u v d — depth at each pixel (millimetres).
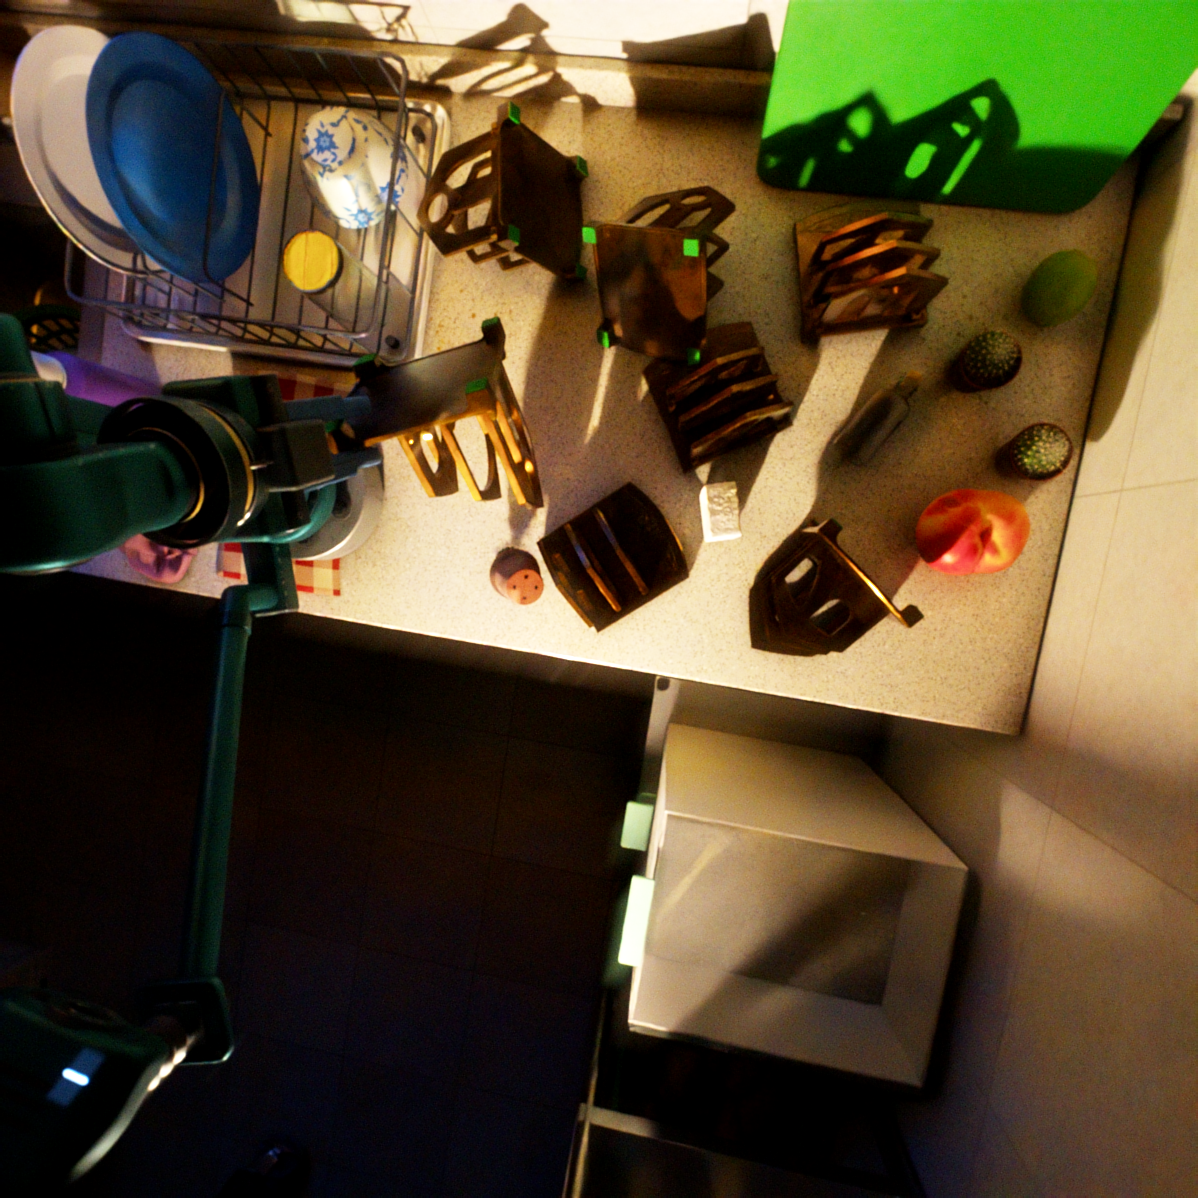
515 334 743
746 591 732
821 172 673
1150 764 528
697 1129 1059
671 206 659
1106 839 563
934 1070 779
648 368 712
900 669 718
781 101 612
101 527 258
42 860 1808
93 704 1761
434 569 771
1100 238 669
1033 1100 599
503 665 1625
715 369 633
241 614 628
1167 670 527
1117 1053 513
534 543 756
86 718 1766
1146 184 655
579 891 1639
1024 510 631
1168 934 484
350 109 682
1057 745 650
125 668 1743
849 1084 1022
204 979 472
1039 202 661
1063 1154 552
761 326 712
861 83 584
